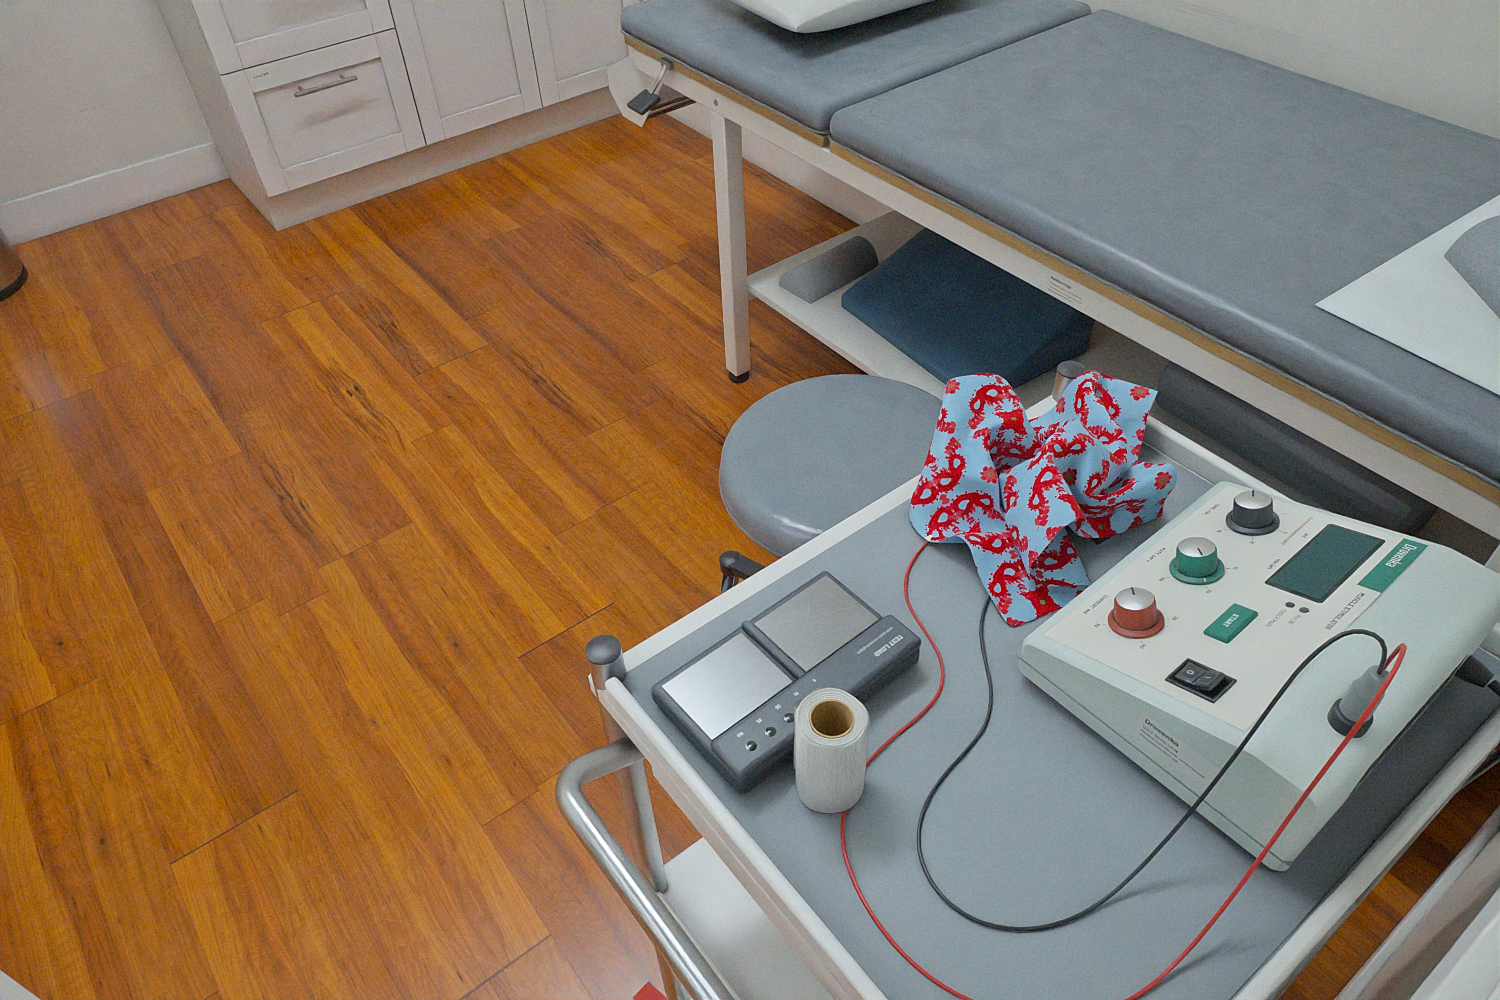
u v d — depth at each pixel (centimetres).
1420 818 62.0
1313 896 60.9
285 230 280.6
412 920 143.5
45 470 213.4
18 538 199.4
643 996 128.7
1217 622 66.0
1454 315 115.2
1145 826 64.3
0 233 258.5
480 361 235.5
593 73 308.6
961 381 84.3
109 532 199.8
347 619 182.4
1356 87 161.5
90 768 162.4
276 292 258.7
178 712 169.5
